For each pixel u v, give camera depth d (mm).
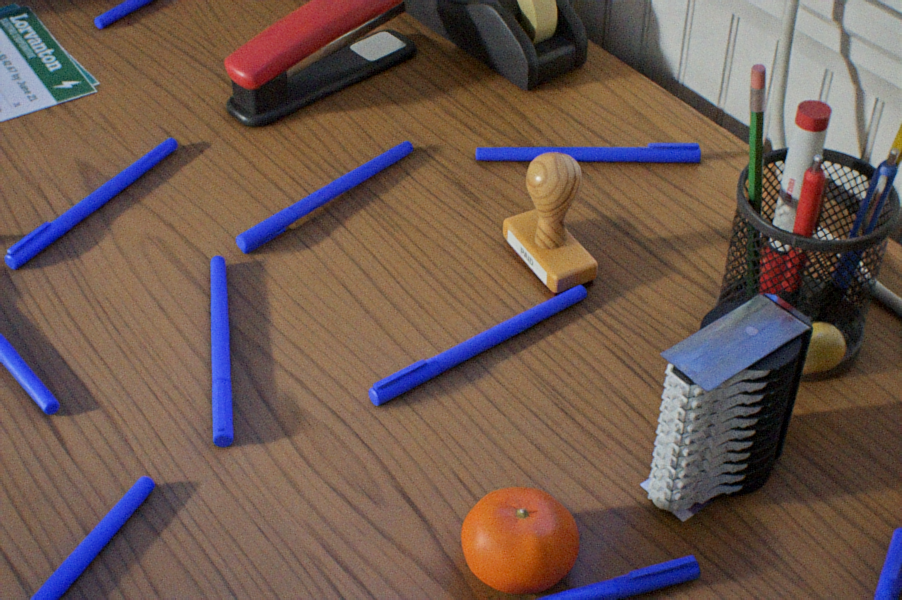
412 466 677
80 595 618
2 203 836
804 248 661
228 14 1009
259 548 638
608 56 966
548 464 678
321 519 652
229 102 907
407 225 821
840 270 688
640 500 661
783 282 693
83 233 815
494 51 937
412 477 671
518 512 608
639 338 747
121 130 896
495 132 895
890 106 806
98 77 944
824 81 845
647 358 735
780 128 810
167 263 794
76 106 917
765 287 741
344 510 656
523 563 597
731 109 925
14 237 812
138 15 1007
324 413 704
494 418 701
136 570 629
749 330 617
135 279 783
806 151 676
